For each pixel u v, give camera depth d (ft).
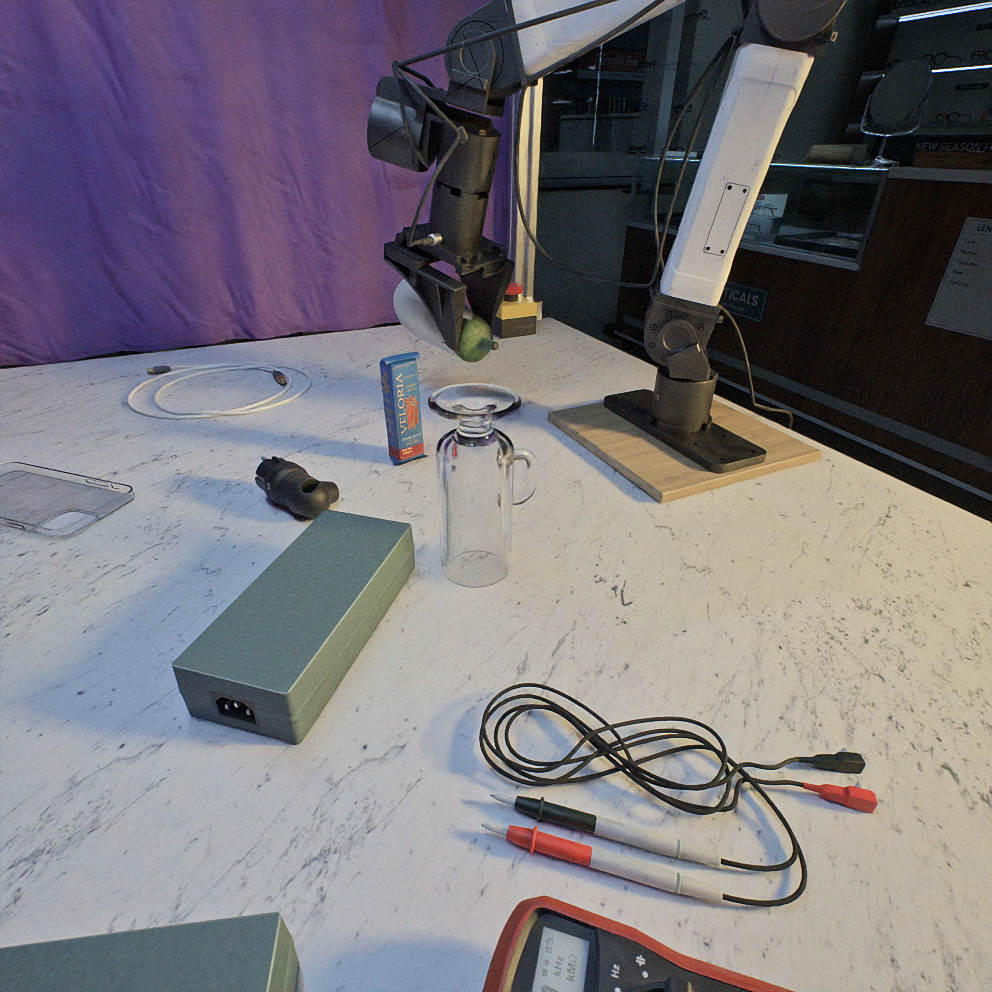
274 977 0.703
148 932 0.729
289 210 3.103
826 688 1.233
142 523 1.734
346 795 1.026
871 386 6.693
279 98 2.857
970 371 5.788
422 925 0.860
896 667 1.284
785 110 1.608
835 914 0.877
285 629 1.170
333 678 1.193
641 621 1.397
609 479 1.975
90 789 1.035
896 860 0.943
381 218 3.287
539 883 0.908
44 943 0.720
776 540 1.682
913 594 1.488
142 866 0.927
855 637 1.359
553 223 10.733
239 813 0.999
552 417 2.329
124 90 2.590
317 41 2.792
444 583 1.511
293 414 2.414
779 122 1.626
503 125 3.295
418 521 1.752
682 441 2.059
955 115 10.329
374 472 2.005
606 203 10.977
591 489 1.918
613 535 1.698
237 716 1.121
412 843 0.958
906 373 6.325
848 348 6.840
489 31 1.650
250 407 2.454
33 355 2.878
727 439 2.074
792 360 7.536
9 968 0.699
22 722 1.151
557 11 1.612
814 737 1.132
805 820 0.996
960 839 0.973
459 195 1.927
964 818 1.003
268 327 3.283
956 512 1.833
